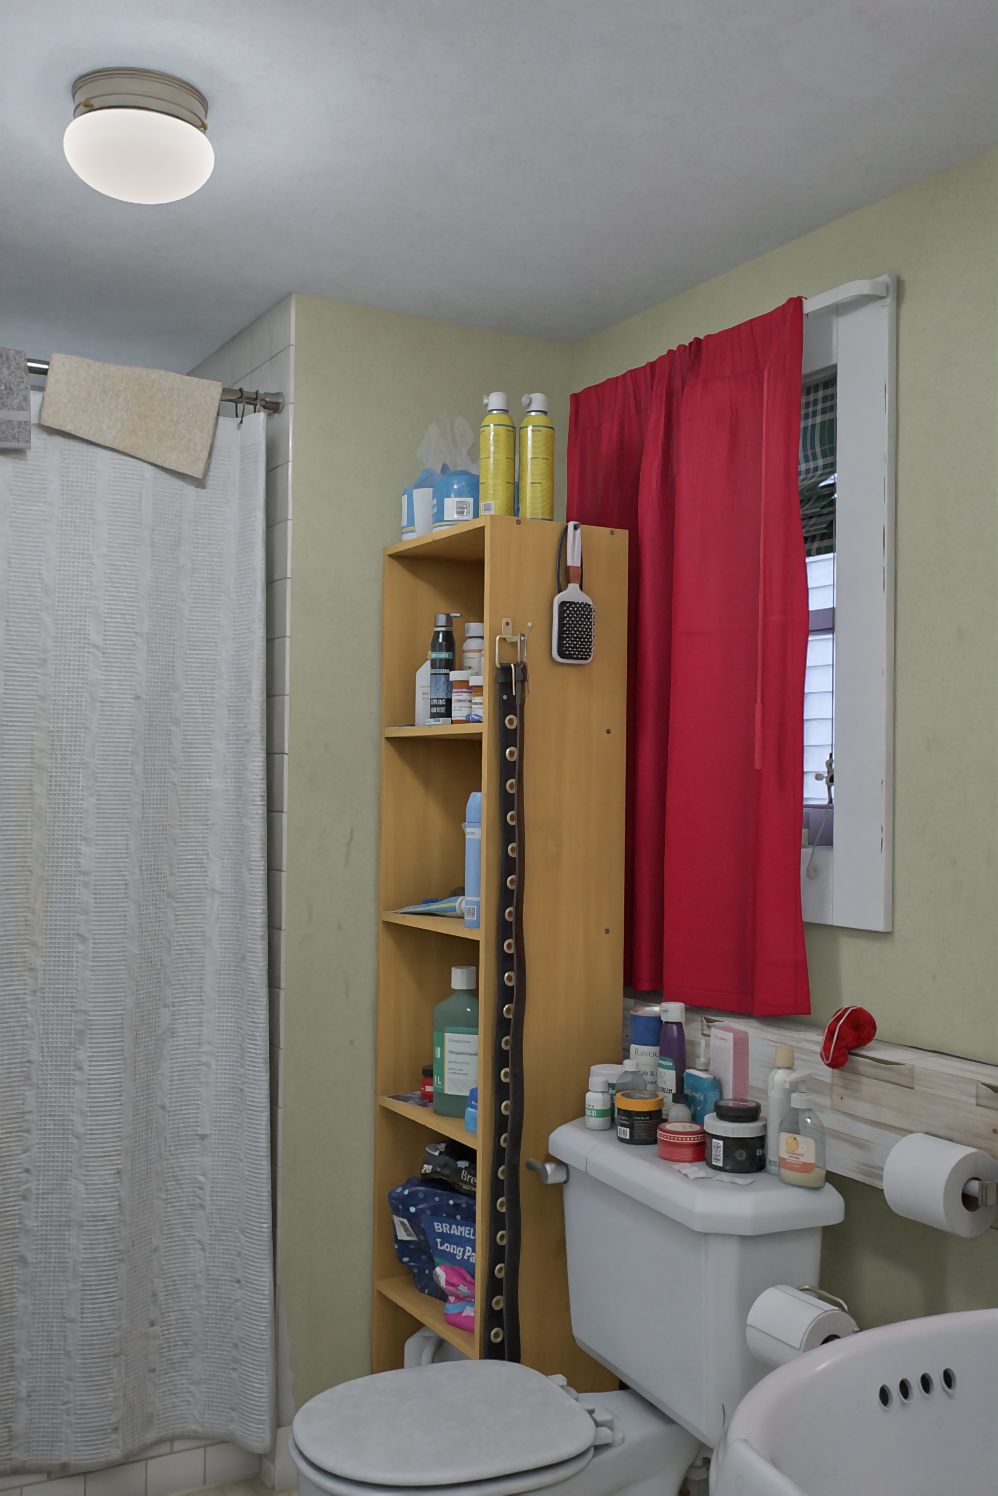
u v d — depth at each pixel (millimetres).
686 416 2475
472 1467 1861
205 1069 2658
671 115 1968
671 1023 2287
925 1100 1987
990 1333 1240
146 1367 2587
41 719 2533
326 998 2719
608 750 2513
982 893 2037
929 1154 1839
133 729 2585
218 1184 2644
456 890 2699
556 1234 2450
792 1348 1753
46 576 2535
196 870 2673
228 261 2545
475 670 2649
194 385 2637
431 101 1936
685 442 2469
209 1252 2638
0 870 2492
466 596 2834
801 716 2260
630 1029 2402
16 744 2516
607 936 2508
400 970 2755
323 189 2229
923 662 2142
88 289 2701
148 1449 2605
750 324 2373
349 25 1744
